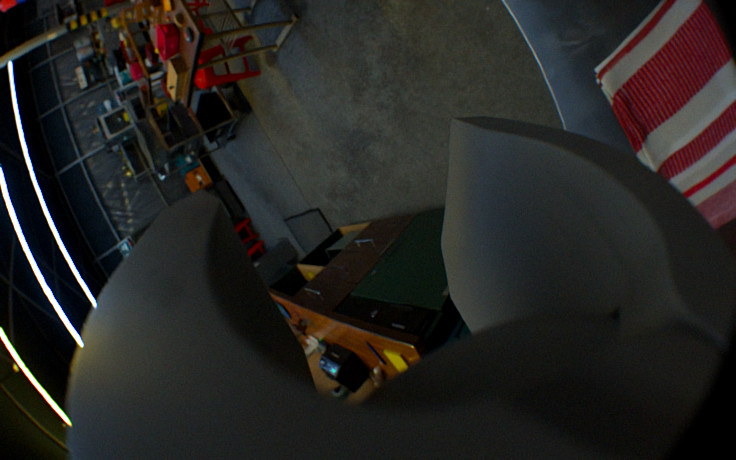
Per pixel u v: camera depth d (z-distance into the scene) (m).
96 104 3.490
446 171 1.224
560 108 0.170
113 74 3.594
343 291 1.087
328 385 1.180
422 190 1.402
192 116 1.962
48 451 0.434
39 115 2.807
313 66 1.515
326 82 1.513
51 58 2.950
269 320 0.053
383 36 1.088
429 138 1.208
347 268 1.277
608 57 0.105
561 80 0.157
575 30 0.122
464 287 0.078
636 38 0.070
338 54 1.335
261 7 1.528
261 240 4.144
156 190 3.839
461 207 0.075
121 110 3.411
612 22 0.088
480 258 0.066
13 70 2.484
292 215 2.823
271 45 1.578
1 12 1.816
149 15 1.080
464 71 0.906
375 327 0.727
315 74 1.541
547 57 0.158
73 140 3.148
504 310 0.056
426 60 1.006
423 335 0.637
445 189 1.280
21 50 1.013
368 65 1.241
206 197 0.058
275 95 1.950
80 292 2.461
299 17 1.368
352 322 0.816
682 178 0.067
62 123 3.101
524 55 0.682
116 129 3.531
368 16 1.077
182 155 2.368
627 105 0.102
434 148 1.214
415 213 1.394
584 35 0.117
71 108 3.204
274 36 1.604
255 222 3.941
